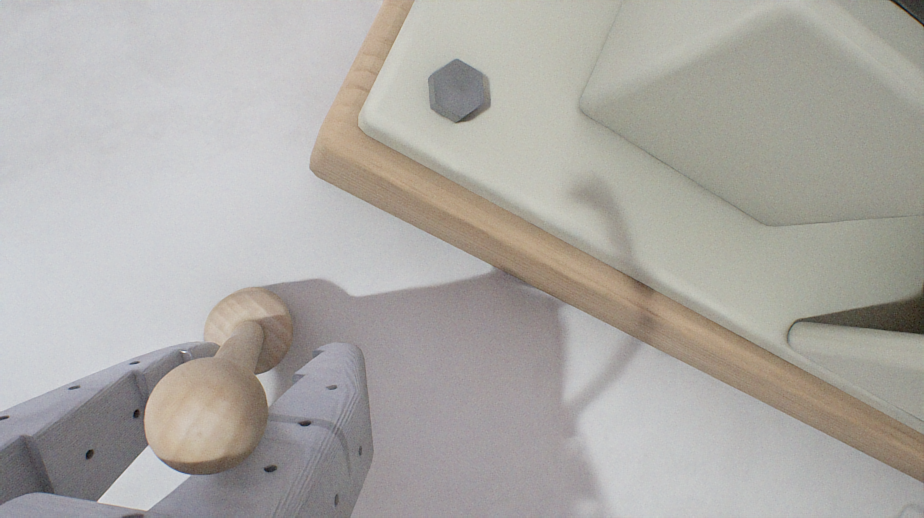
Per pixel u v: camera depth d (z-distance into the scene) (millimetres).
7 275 146
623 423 198
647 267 135
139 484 155
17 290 147
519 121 125
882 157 97
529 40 126
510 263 162
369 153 128
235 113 162
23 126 147
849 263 152
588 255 144
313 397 86
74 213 151
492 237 140
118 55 154
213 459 58
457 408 181
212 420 58
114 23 154
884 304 156
